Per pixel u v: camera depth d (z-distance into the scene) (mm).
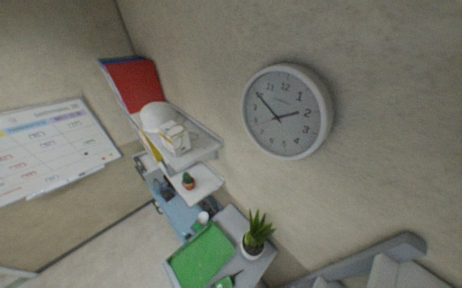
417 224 347
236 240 998
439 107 249
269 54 419
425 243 339
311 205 568
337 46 307
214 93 697
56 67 1020
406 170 317
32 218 1351
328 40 313
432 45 227
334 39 305
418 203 327
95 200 1669
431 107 255
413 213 343
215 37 536
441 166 277
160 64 994
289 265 954
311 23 321
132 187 1919
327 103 341
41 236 1474
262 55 436
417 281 349
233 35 477
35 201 1305
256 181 781
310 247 697
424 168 295
